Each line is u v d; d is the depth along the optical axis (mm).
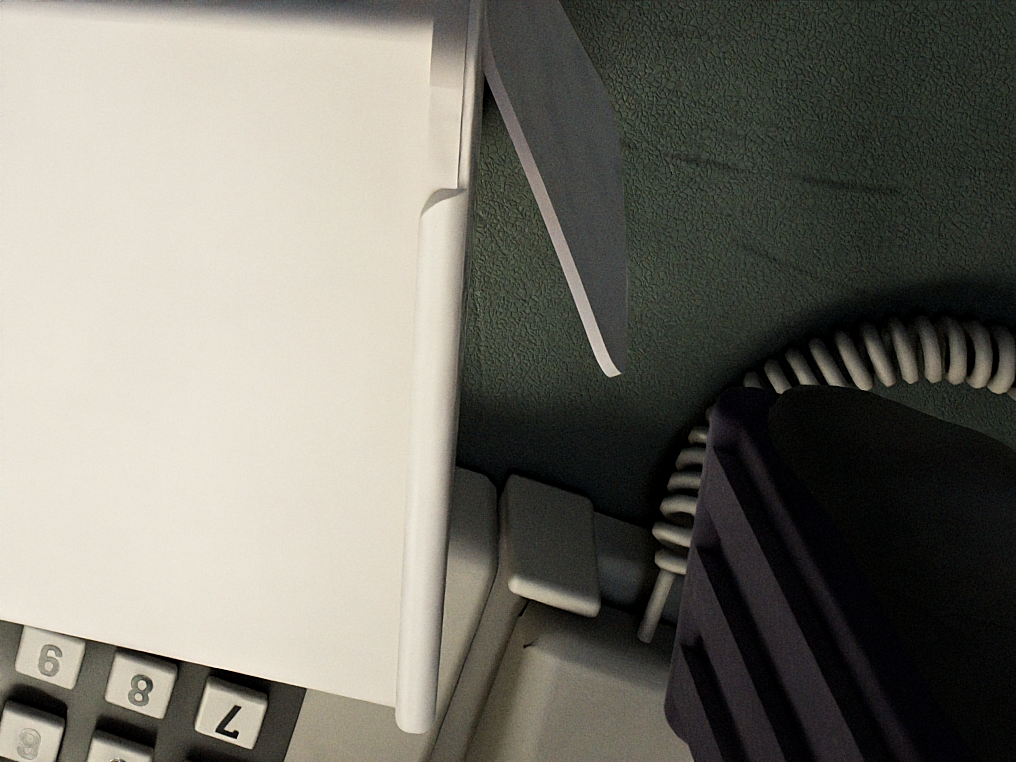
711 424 79
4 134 211
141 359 223
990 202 335
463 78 188
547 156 247
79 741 395
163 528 236
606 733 358
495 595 380
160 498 233
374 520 225
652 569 376
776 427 76
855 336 354
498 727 368
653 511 386
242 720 382
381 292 208
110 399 227
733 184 343
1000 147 330
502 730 365
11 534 244
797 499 71
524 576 360
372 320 210
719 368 364
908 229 341
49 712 393
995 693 58
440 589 224
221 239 210
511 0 255
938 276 345
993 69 322
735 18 326
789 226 345
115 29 200
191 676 385
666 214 349
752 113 335
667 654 362
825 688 63
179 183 208
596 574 365
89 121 207
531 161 240
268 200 206
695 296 357
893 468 71
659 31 330
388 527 225
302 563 232
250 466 226
